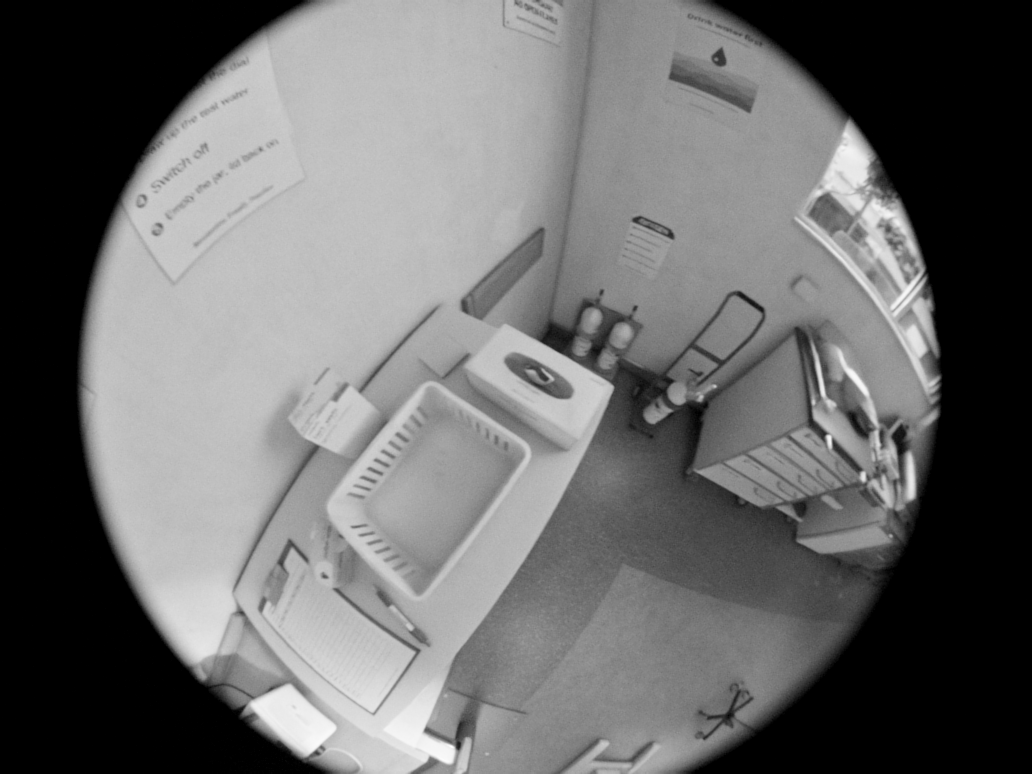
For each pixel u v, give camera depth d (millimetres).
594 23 269
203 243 123
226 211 130
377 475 372
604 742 426
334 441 329
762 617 720
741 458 835
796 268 554
